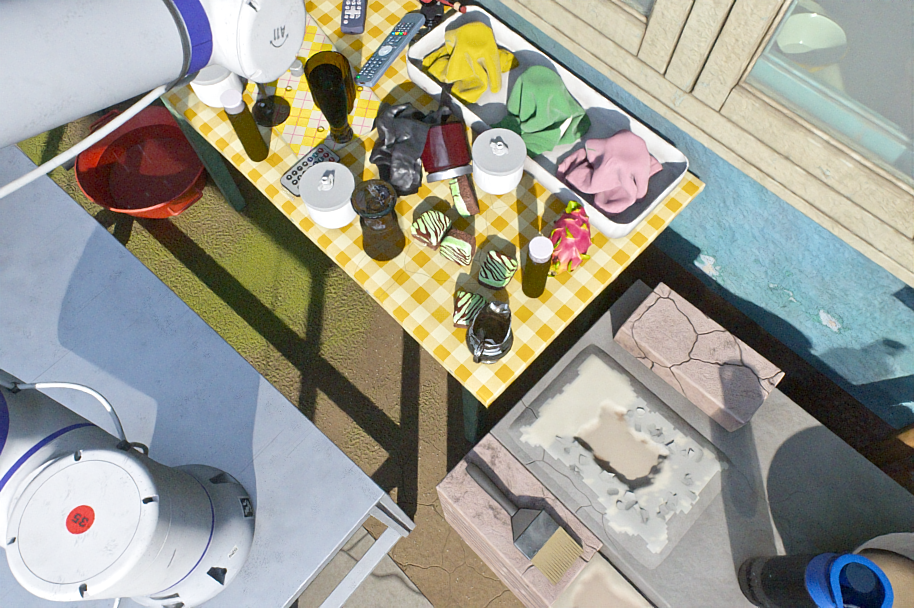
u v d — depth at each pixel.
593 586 1.020
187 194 1.955
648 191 1.167
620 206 1.117
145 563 0.704
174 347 1.073
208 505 0.851
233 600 0.922
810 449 1.034
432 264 1.116
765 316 1.352
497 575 1.572
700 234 1.322
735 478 1.016
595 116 1.235
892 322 1.112
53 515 0.698
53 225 1.167
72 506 0.701
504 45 1.303
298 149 1.211
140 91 0.527
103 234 1.159
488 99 1.254
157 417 1.027
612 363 1.084
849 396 1.333
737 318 1.428
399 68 1.290
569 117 1.155
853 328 1.189
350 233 1.142
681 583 0.958
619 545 0.978
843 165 0.939
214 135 1.228
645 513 0.981
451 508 1.088
